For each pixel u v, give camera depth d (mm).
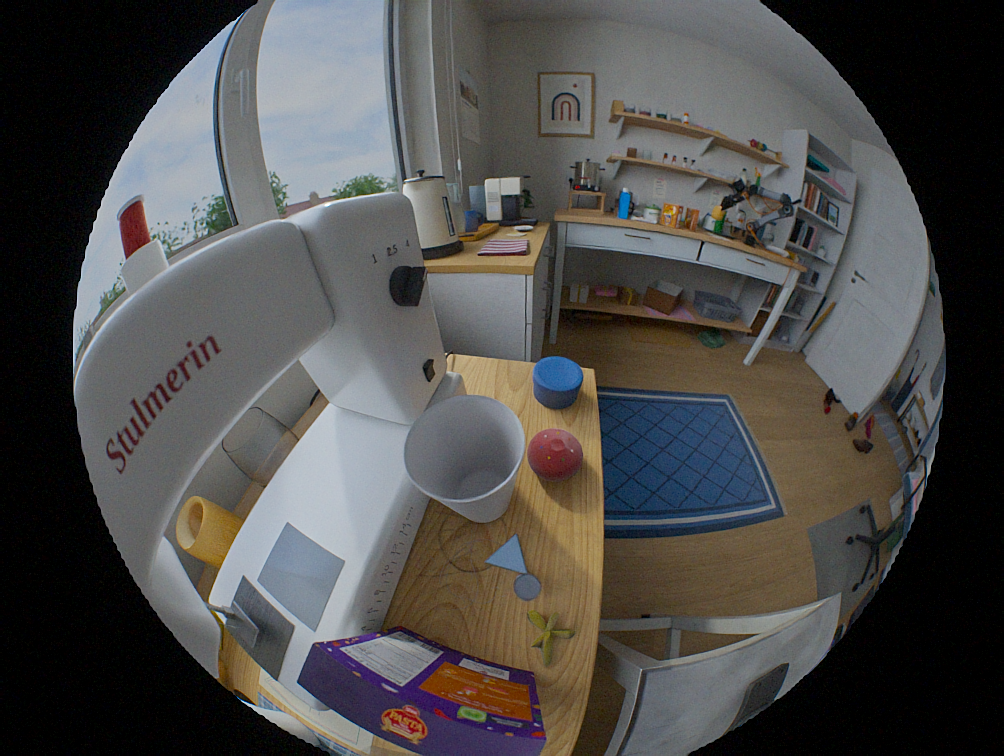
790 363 1398
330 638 75
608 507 814
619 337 1760
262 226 79
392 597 145
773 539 522
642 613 484
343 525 149
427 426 184
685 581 534
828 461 663
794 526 515
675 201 1373
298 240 99
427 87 610
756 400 1147
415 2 294
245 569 91
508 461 219
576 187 1285
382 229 142
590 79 954
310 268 112
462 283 570
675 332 1771
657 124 989
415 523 194
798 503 586
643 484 870
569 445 249
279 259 90
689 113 922
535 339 803
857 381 772
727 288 1650
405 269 167
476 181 1245
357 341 154
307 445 207
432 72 563
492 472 259
